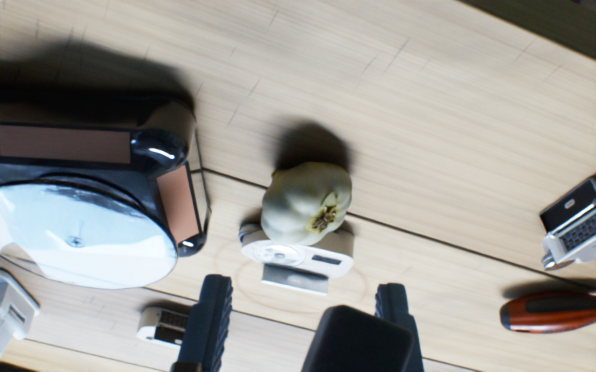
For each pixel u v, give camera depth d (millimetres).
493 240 408
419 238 412
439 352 546
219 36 296
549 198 370
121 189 330
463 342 527
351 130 338
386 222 401
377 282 460
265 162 365
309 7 279
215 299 269
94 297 515
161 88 325
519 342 520
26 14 294
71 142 315
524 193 368
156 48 304
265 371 608
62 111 317
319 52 299
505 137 333
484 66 297
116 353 604
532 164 348
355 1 275
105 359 618
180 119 318
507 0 284
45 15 293
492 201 376
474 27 280
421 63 299
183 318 522
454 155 347
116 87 327
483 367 564
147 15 289
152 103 318
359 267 446
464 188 369
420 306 484
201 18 288
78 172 321
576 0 1054
